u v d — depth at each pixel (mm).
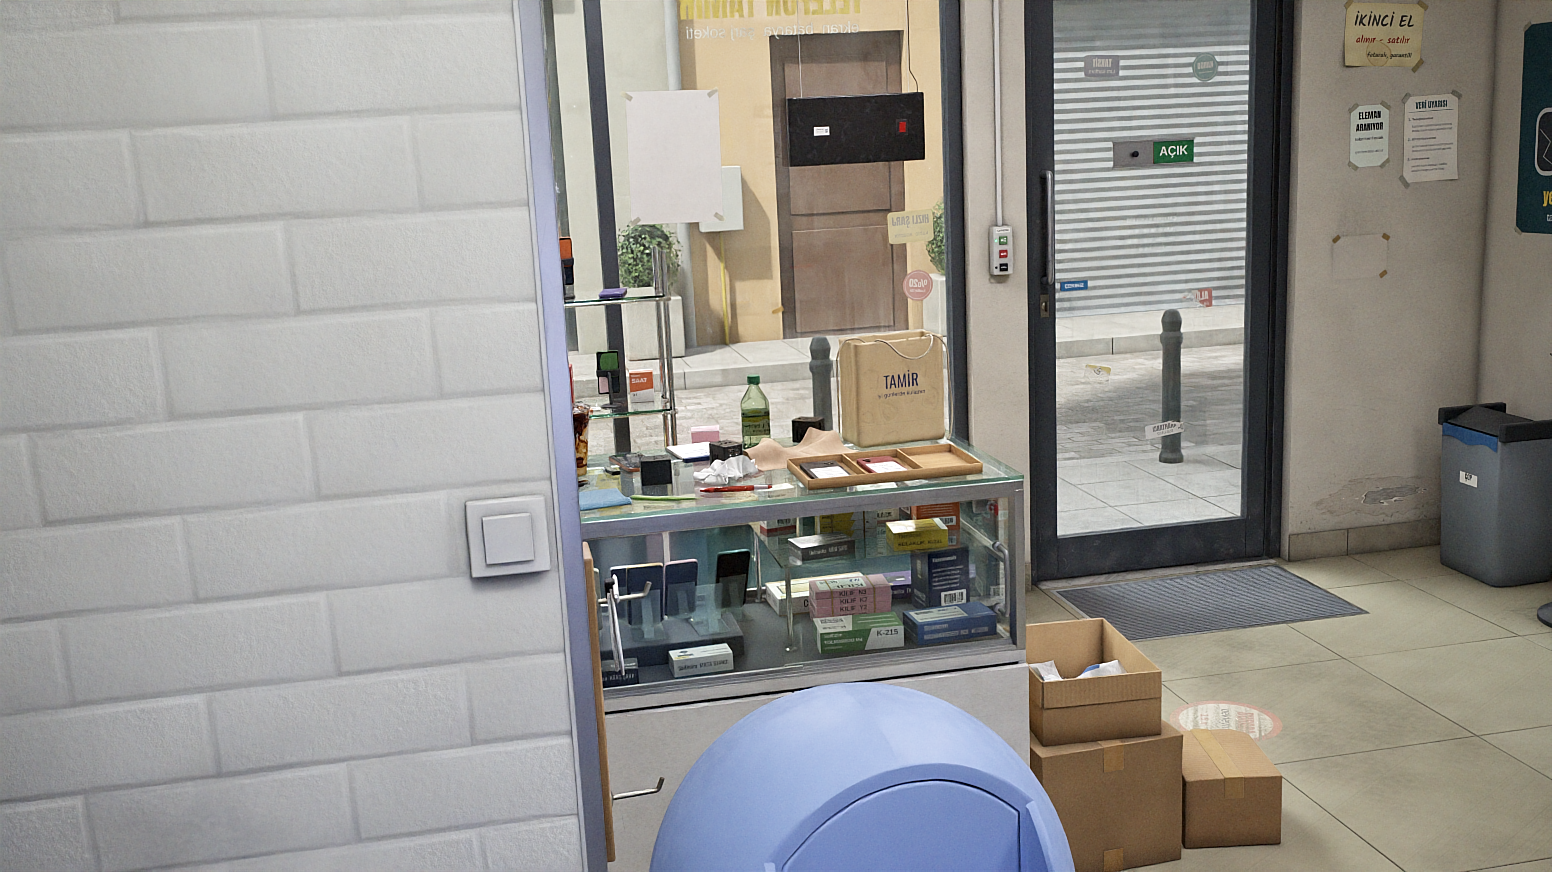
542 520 1490
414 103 1399
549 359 1469
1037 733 3212
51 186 1349
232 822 1499
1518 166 5069
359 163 1400
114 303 1380
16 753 1442
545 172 1433
